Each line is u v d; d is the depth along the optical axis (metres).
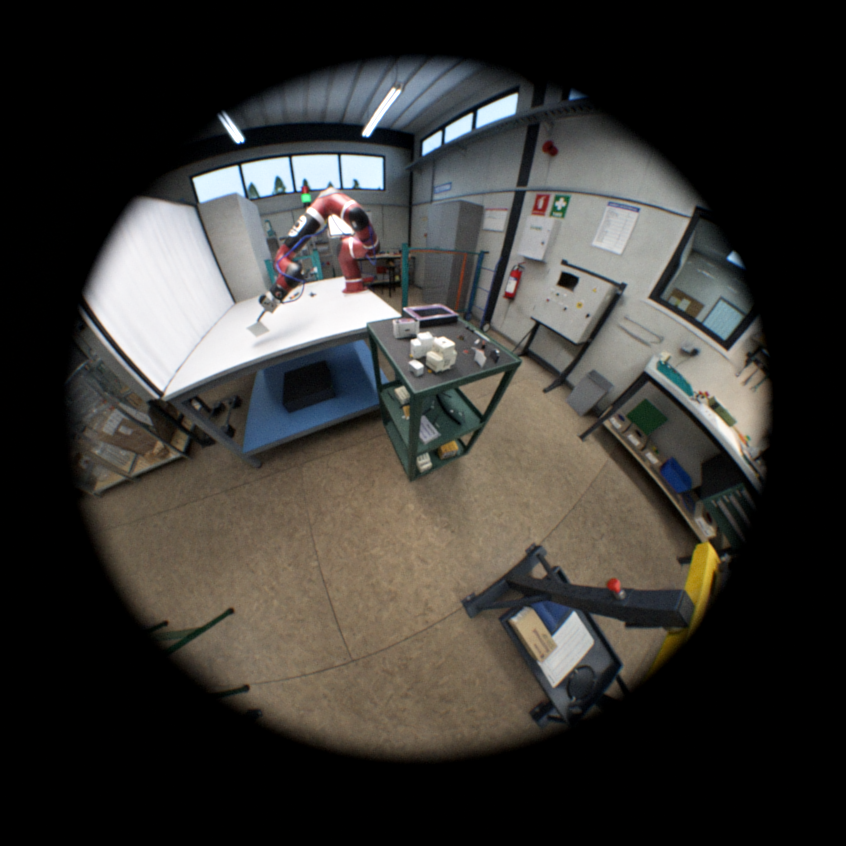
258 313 1.025
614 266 1.015
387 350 0.576
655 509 0.910
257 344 0.717
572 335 1.393
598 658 0.314
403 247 1.781
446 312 0.736
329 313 0.943
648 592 0.175
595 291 1.061
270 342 0.725
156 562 0.494
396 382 1.052
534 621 0.456
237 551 0.728
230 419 1.360
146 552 0.498
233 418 1.371
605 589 0.280
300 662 0.432
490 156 1.312
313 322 0.860
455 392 1.050
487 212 1.839
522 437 1.412
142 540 0.531
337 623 0.598
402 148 2.139
